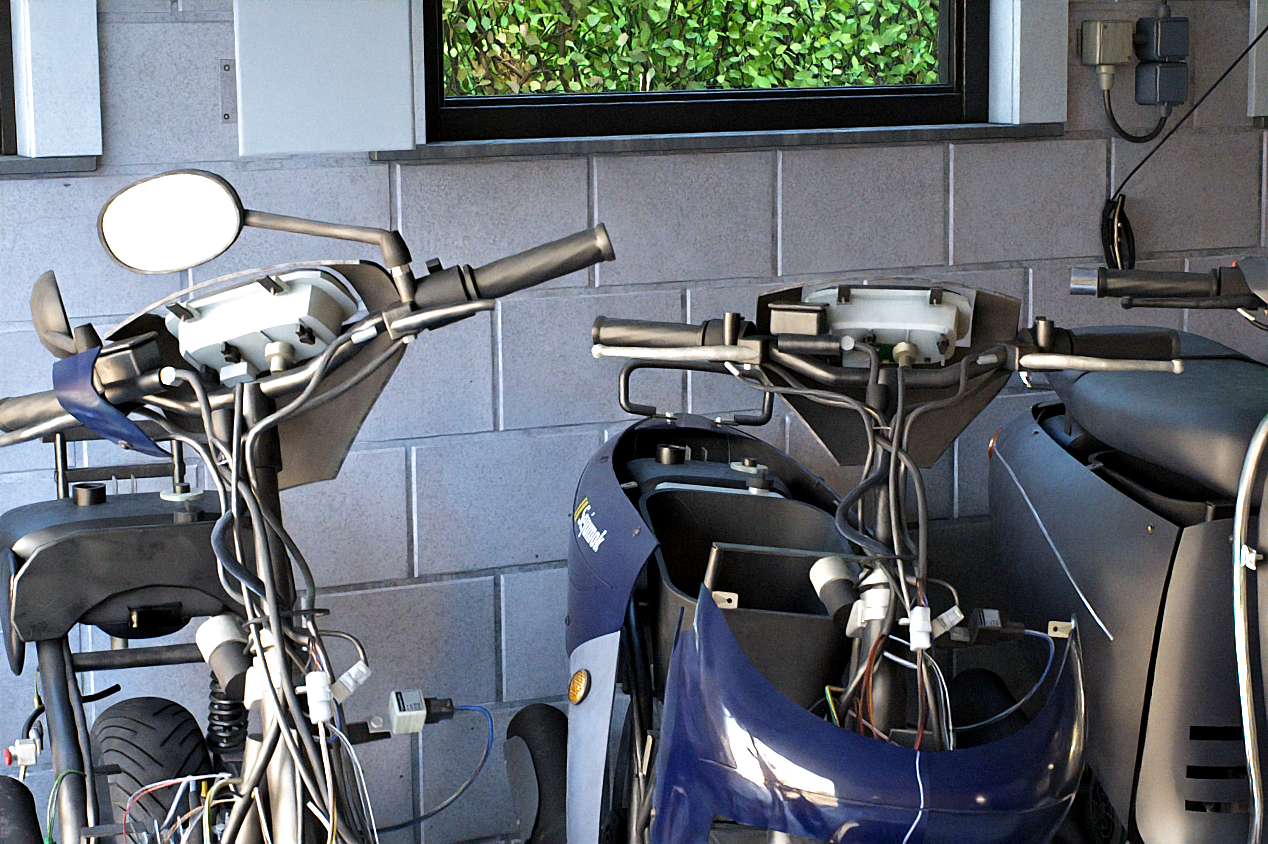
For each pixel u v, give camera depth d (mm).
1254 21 4489
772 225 4159
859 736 2583
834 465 4261
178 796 3006
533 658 4071
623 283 4053
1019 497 3746
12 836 3368
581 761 3341
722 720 2632
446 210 3910
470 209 3926
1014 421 3982
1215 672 3381
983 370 2858
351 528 3911
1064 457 3716
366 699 3958
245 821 2356
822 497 3823
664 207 4066
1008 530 3759
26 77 3612
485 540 4009
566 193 3990
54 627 3165
